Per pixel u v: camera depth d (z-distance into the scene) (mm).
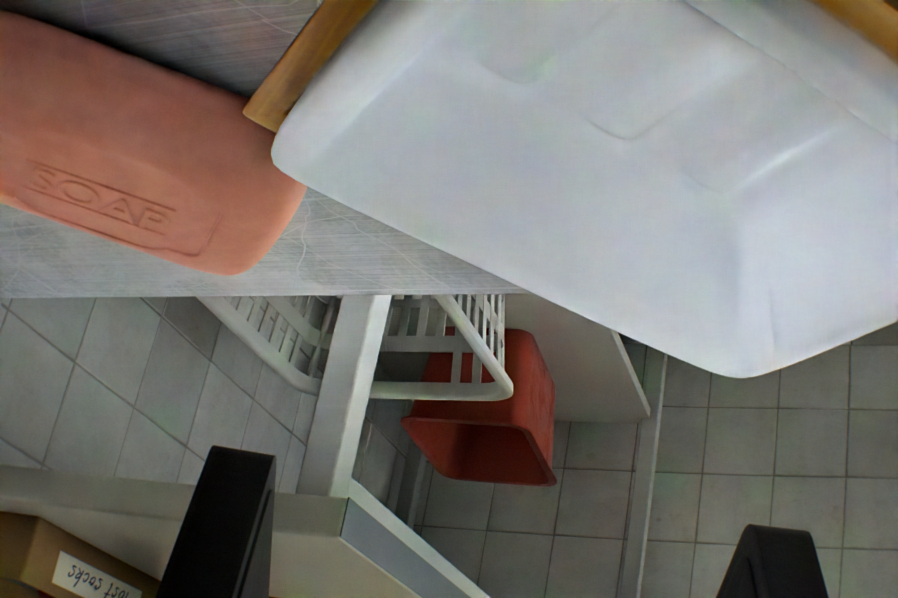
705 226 224
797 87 188
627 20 182
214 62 249
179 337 1731
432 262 316
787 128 194
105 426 1556
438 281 325
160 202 256
